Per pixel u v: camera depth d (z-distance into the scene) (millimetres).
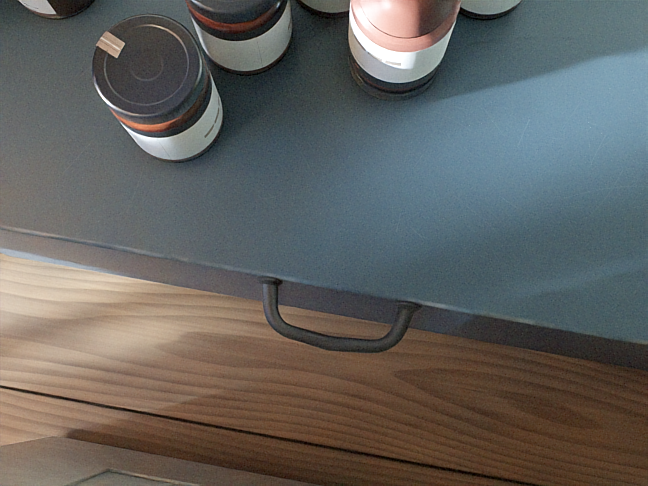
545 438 1100
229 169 688
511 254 675
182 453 1099
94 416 1107
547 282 671
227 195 684
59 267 1140
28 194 685
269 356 1119
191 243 678
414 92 683
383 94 682
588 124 692
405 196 683
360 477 1093
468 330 957
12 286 1136
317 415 1106
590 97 696
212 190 685
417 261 674
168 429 1104
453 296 670
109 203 684
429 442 1100
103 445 1091
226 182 686
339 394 1111
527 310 668
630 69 700
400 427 1103
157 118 574
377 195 683
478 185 684
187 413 1108
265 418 1106
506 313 667
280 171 687
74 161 689
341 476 1093
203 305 1131
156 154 666
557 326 666
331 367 1116
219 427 1108
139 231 680
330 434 1102
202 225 680
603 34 705
